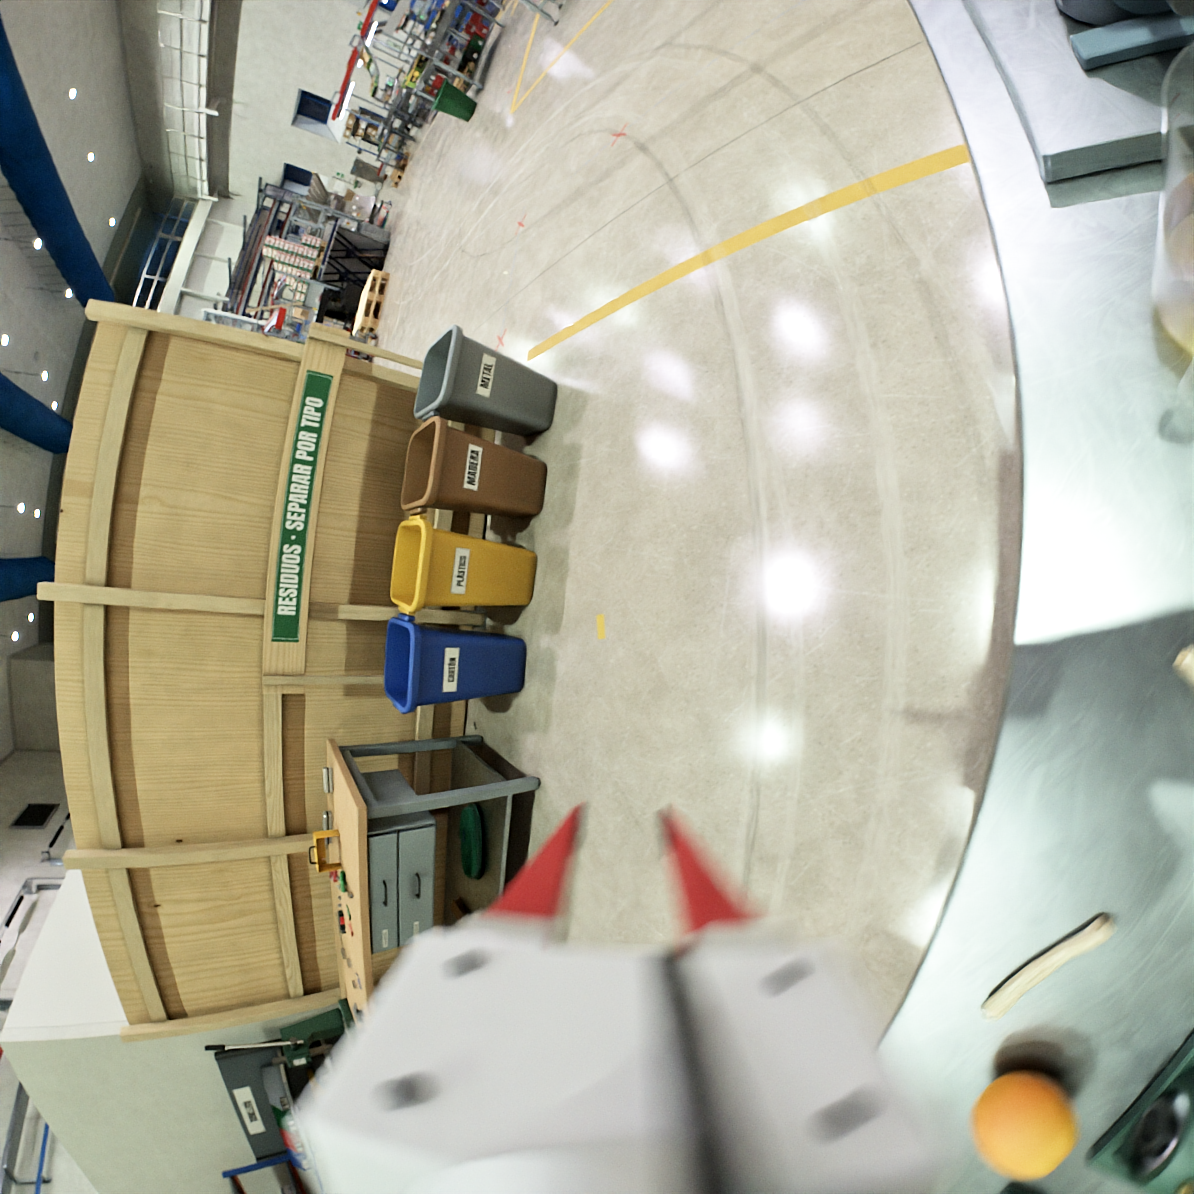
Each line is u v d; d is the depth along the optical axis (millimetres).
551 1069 58
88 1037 1262
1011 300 202
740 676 1274
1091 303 160
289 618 1890
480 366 1864
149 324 1391
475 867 2081
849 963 876
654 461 1612
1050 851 175
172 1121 1451
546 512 2159
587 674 1834
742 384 1312
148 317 1380
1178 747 127
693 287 1477
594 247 1994
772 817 1135
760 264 1242
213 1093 1650
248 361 1768
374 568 2280
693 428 1470
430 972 82
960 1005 190
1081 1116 99
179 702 1730
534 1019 70
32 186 4312
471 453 1889
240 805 1915
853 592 1022
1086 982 134
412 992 75
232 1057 1639
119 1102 1278
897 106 790
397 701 1931
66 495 1356
